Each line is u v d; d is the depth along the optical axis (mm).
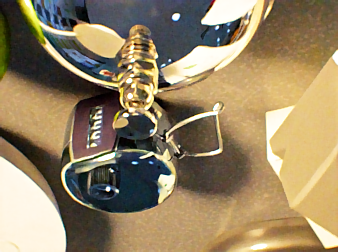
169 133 386
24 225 448
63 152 392
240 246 473
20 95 401
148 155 378
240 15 279
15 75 391
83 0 268
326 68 88
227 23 277
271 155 392
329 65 87
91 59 282
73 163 381
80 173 382
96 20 270
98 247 499
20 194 428
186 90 396
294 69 384
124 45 274
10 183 421
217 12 273
